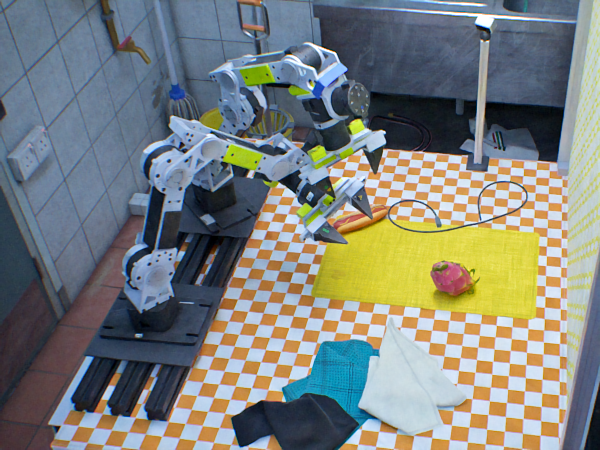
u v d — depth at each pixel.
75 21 2.689
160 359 1.675
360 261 1.954
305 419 1.591
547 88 2.633
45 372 2.630
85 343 2.719
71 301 2.848
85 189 2.861
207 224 1.976
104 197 2.997
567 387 1.654
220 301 1.862
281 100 3.586
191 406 1.644
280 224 2.062
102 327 1.742
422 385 1.673
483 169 2.213
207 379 1.695
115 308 1.770
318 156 1.642
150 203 1.613
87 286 2.919
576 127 2.056
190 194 2.064
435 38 2.581
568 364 1.679
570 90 2.059
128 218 3.199
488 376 1.695
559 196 2.137
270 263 1.955
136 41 3.111
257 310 1.840
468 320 1.813
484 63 2.022
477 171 2.220
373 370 1.674
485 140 3.155
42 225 2.626
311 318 1.821
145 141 3.271
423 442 1.577
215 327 1.803
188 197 2.055
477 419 1.615
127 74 3.069
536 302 1.849
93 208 2.931
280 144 2.322
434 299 1.858
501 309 1.833
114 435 1.594
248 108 1.732
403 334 1.781
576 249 1.739
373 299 1.859
